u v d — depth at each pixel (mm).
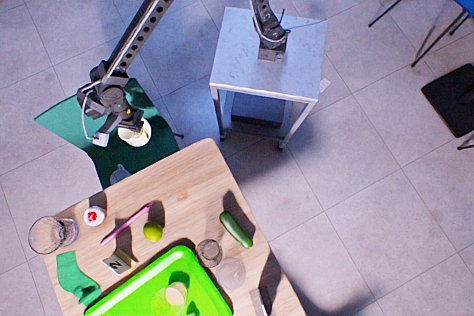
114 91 630
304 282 1503
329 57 1781
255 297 806
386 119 1692
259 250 833
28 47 1812
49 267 826
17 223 1578
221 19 1845
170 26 1837
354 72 1759
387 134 1672
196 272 807
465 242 1540
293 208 1585
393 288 1493
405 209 1579
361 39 1807
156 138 1208
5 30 1839
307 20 977
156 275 816
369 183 1611
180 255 820
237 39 962
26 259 1537
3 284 1511
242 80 930
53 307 1485
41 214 1587
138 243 839
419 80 1744
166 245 837
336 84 1742
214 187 873
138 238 842
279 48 880
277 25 763
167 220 853
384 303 1478
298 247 1541
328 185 1611
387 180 1614
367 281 1501
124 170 1080
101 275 821
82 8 1871
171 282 812
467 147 1592
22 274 1521
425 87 1717
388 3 1863
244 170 1632
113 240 841
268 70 937
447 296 1484
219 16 1850
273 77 931
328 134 1674
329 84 1742
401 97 1721
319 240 1548
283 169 1632
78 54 1799
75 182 1624
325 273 1511
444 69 1759
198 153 896
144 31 569
